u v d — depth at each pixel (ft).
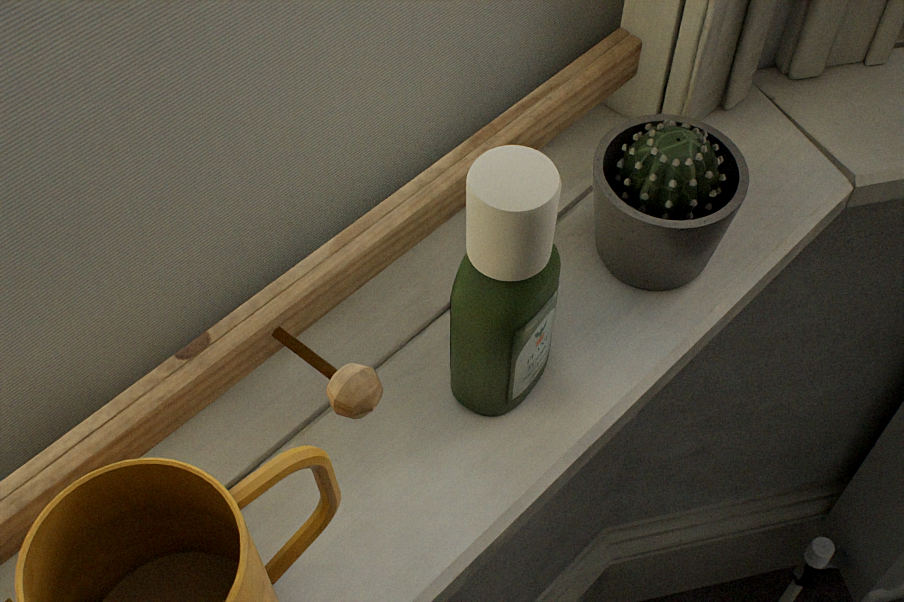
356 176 1.595
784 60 2.238
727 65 2.104
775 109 2.204
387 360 1.847
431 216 1.716
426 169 1.730
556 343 1.858
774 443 3.887
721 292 1.928
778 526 4.384
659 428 3.572
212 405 1.775
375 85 1.497
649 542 4.234
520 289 1.536
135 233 1.311
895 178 2.116
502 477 1.706
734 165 1.830
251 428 1.751
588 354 1.846
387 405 1.780
